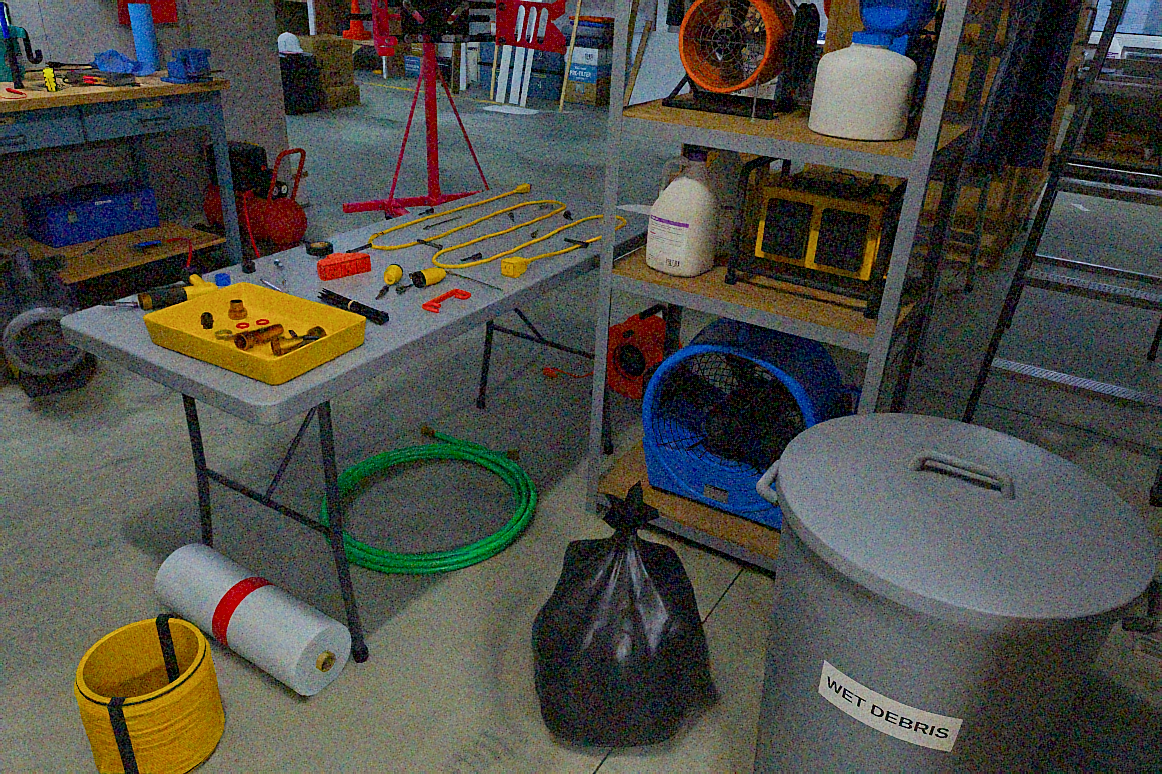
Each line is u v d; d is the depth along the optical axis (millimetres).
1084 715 1860
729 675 1914
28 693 1773
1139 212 6075
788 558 1353
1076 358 3639
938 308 4107
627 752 1714
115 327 1655
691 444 2459
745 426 2180
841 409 2127
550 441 2800
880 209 1862
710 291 2004
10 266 2965
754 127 1828
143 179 4086
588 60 9047
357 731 1728
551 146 7166
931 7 1771
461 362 3306
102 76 3247
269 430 2775
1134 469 2822
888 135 1739
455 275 2000
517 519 2339
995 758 1249
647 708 1632
